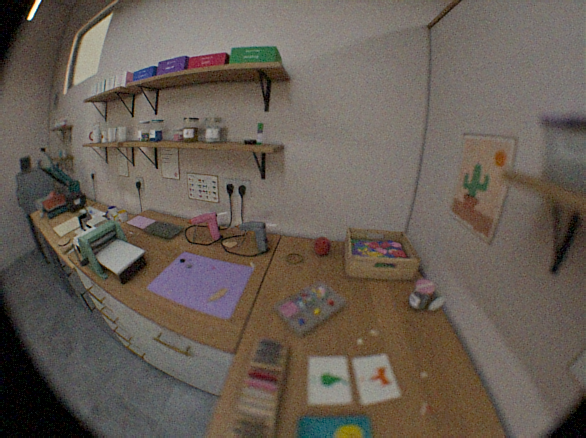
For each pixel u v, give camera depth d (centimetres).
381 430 18.4
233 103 89.4
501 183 40.9
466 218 55.3
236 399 24.0
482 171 49.4
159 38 77.7
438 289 63.3
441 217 71.6
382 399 26.7
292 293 63.7
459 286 51.7
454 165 65.7
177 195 102.3
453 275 56.6
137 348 52.5
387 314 55.7
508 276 32.7
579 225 15.3
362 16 77.0
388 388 29.6
